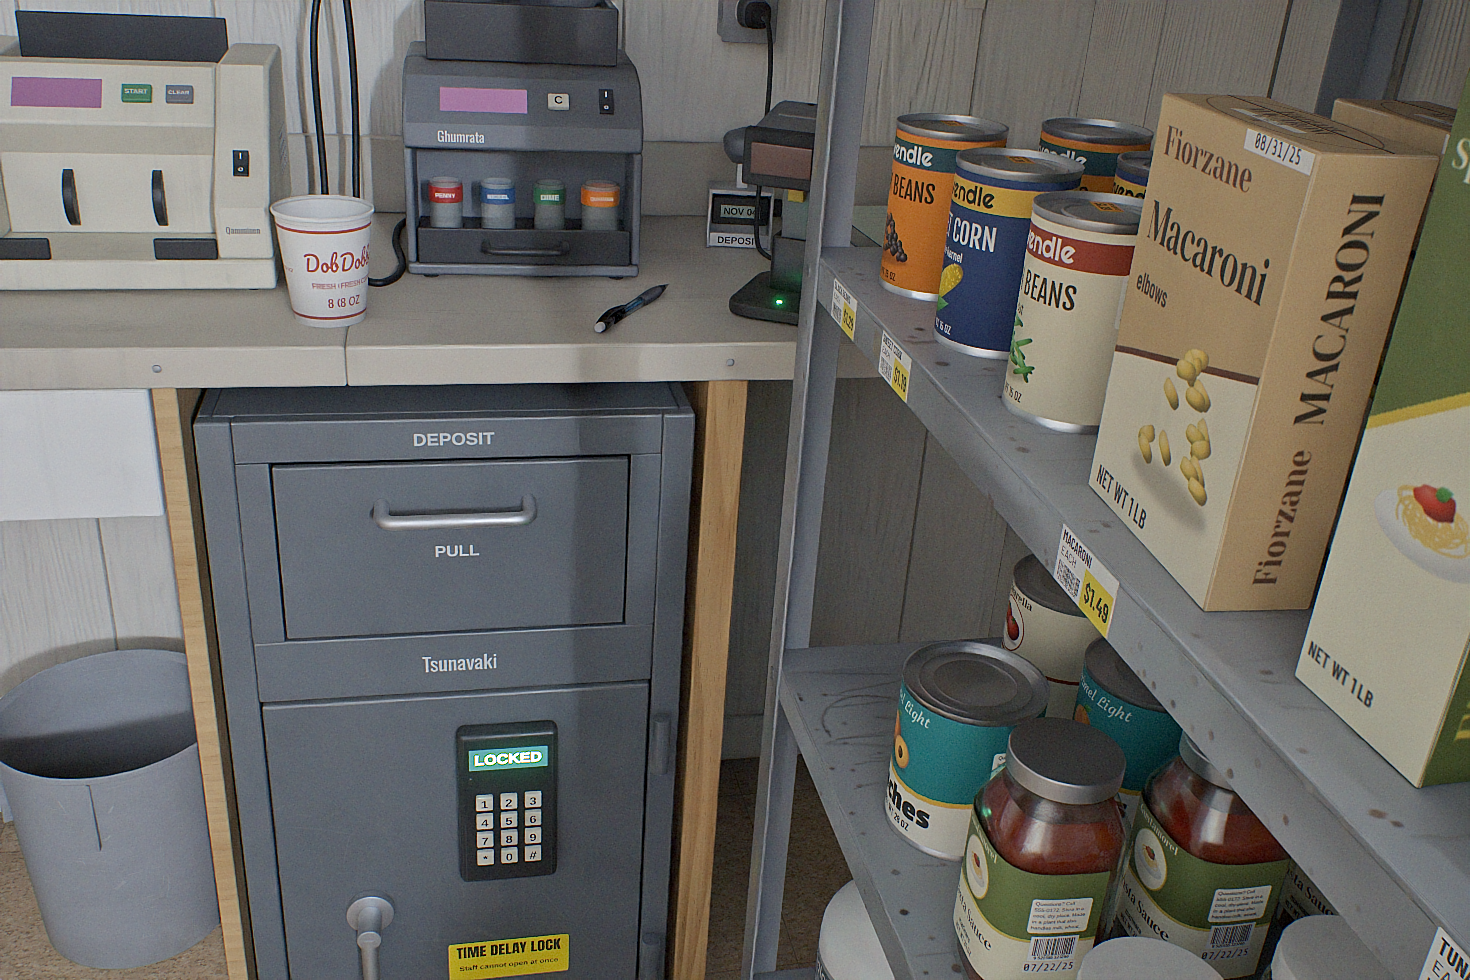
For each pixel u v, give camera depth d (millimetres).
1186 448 560
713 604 1239
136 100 1140
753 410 1647
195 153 1178
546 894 1321
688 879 1377
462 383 1089
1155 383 586
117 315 1089
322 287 1074
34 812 1355
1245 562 538
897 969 877
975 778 914
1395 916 411
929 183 886
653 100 1461
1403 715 450
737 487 1191
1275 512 529
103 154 1163
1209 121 539
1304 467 521
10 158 1149
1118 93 1468
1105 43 1492
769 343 1127
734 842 1706
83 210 1179
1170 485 574
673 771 1292
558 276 1261
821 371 1075
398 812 1245
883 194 1531
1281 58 1185
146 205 1189
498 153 1266
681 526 1177
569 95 1199
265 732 1181
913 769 935
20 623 1580
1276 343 497
